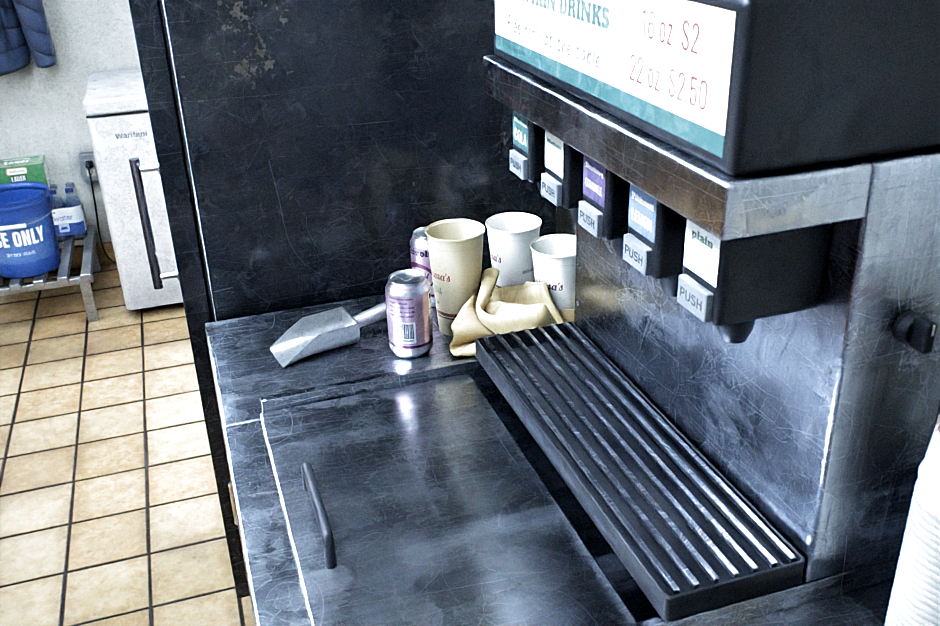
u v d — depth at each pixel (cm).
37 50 355.1
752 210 69.7
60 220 378.5
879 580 93.2
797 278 78.3
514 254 148.6
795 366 85.7
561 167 103.4
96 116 328.1
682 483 99.3
